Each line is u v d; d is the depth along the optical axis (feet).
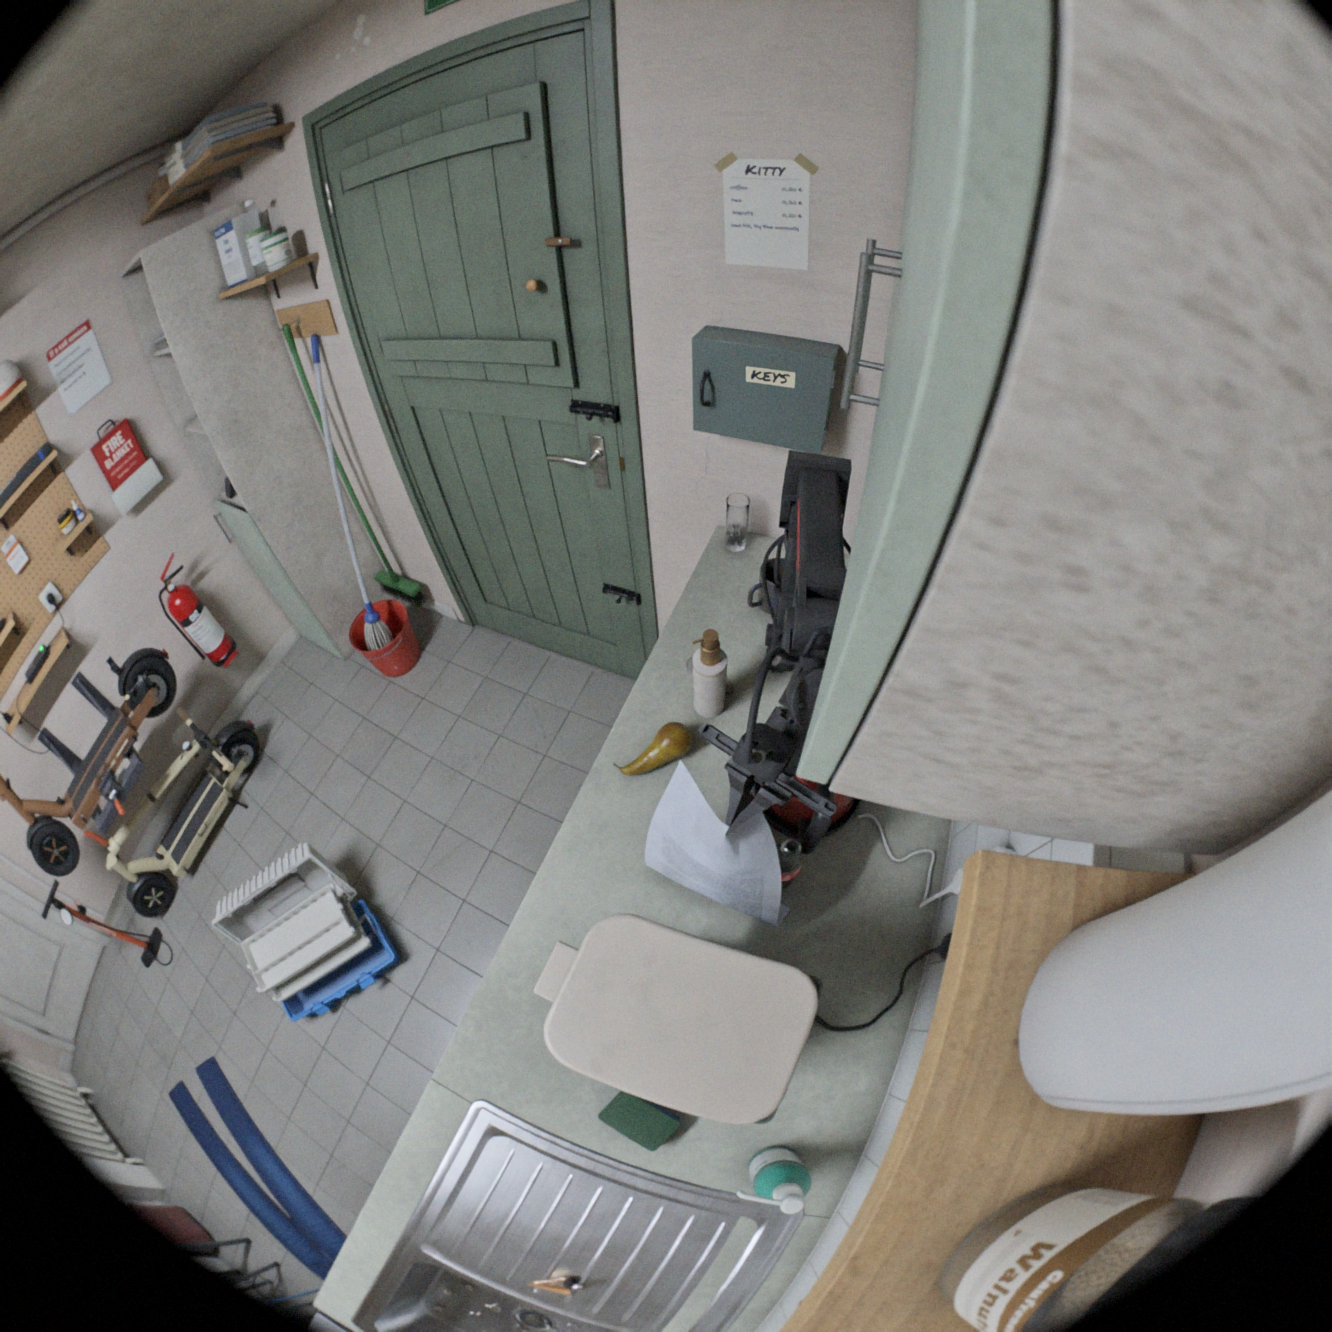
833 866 2.350
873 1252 0.229
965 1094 0.420
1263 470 0.246
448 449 4.886
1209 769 0.480
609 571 5.238
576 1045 1.072
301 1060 2.837
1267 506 0.259
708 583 3.745
